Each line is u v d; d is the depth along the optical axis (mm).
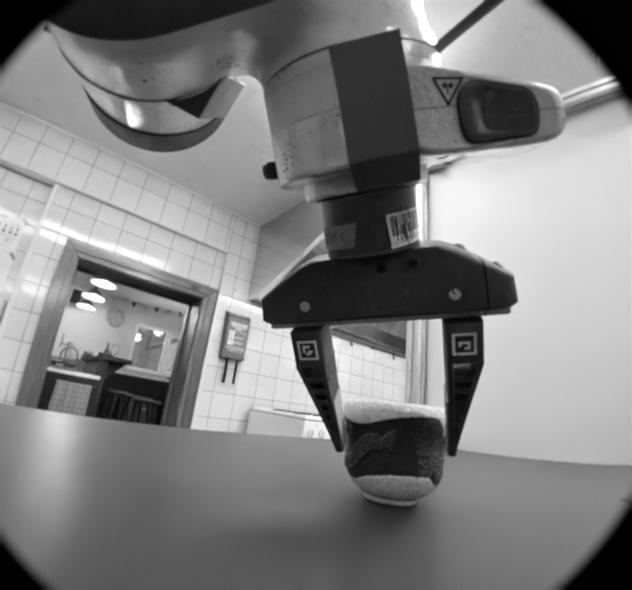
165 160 1969
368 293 171
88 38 98
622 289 603
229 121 1628
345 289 174
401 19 118
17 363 1524
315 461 358
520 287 773
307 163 138
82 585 70
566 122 773
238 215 2465
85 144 1839
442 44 128
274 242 2350
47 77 1394
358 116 123
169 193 2151
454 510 203
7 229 1601
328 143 130
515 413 703
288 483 235
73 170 1782
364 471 206
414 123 119
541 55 1058
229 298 2325
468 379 172
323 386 204
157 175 2103
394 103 119
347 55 118
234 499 177
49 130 1711
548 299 716
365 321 187
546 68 1102
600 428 570
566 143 763
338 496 215
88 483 155
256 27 118
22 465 154
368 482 203
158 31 100
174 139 206
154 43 105
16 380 1509
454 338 167
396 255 162
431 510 200
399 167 130
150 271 2020
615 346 590
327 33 118
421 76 118
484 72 1188
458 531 160
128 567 86
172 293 2187
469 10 975
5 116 1552
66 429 292
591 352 622
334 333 2896
